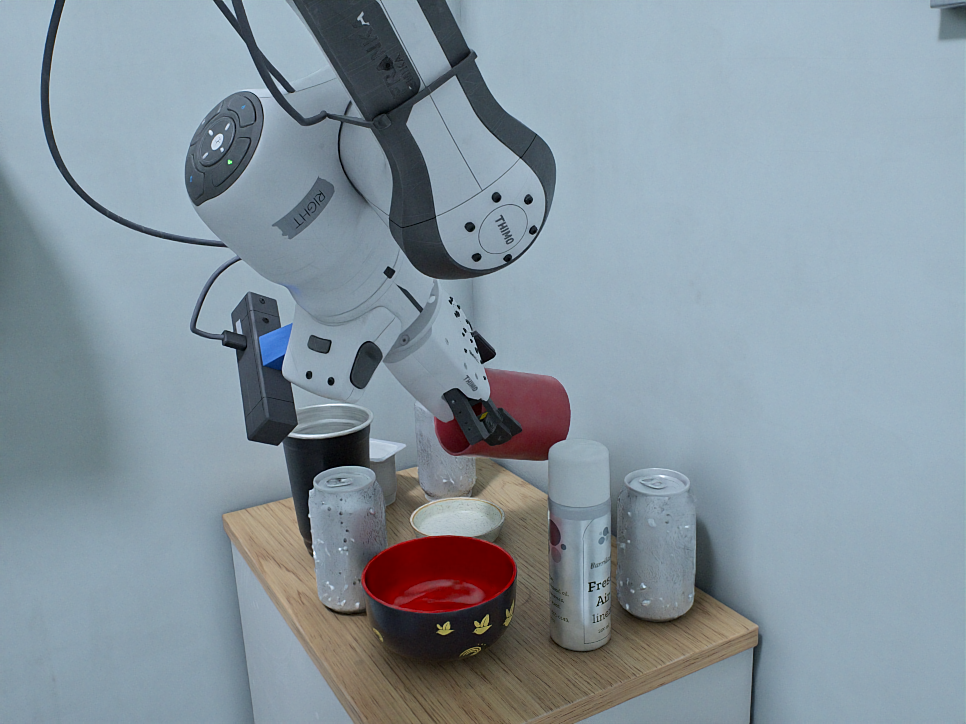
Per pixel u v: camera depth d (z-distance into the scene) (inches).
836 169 24.78
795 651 29.38
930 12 21.68
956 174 21.81
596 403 36.87
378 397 43.34
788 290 27.00
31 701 38.51
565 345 38.13
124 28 34.40
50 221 34.67
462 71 17.31
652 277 32.40
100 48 34.16
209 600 41.45
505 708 26.58
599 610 28.81
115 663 39.94
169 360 38.08
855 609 26.89
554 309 38.39
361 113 17.41
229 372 39.47
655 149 31.07
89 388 36.76
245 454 40.69
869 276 24.45
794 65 25.40
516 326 41.43
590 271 35.64
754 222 27.71
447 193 18.40
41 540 37.20
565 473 27.52
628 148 32.32
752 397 29.08
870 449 25.41
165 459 38.96
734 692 30.67
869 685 26.92
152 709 41.30
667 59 29.80
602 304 35.32
